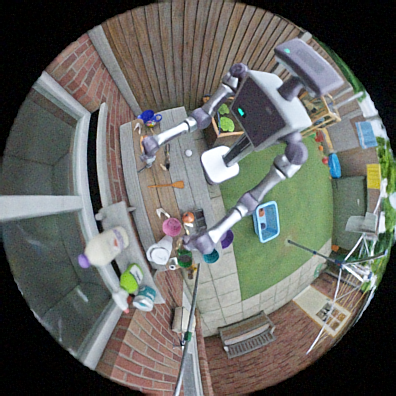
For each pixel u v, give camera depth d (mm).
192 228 767
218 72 782
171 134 491
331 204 1957
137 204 732
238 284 1710
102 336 133
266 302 1805
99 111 433
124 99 802
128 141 715
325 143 1719
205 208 772
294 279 1865
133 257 419
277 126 309
